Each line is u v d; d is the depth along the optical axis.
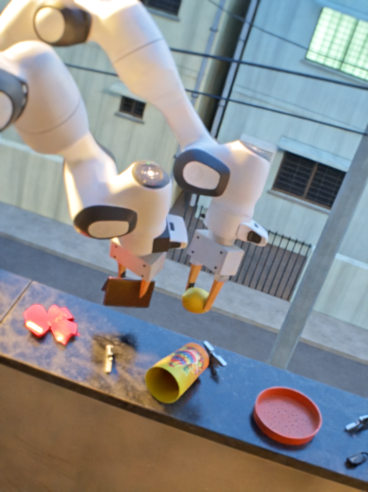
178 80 1.351
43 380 1.377
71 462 1.540
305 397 1.501
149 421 1.419
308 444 1.425
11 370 1.406
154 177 1.205
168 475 1.506
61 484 1.594
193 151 1.338
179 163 1.345
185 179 1.347
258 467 1.444
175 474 1.501
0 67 0.843
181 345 1.540
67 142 1.022
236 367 1.539
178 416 1.378
